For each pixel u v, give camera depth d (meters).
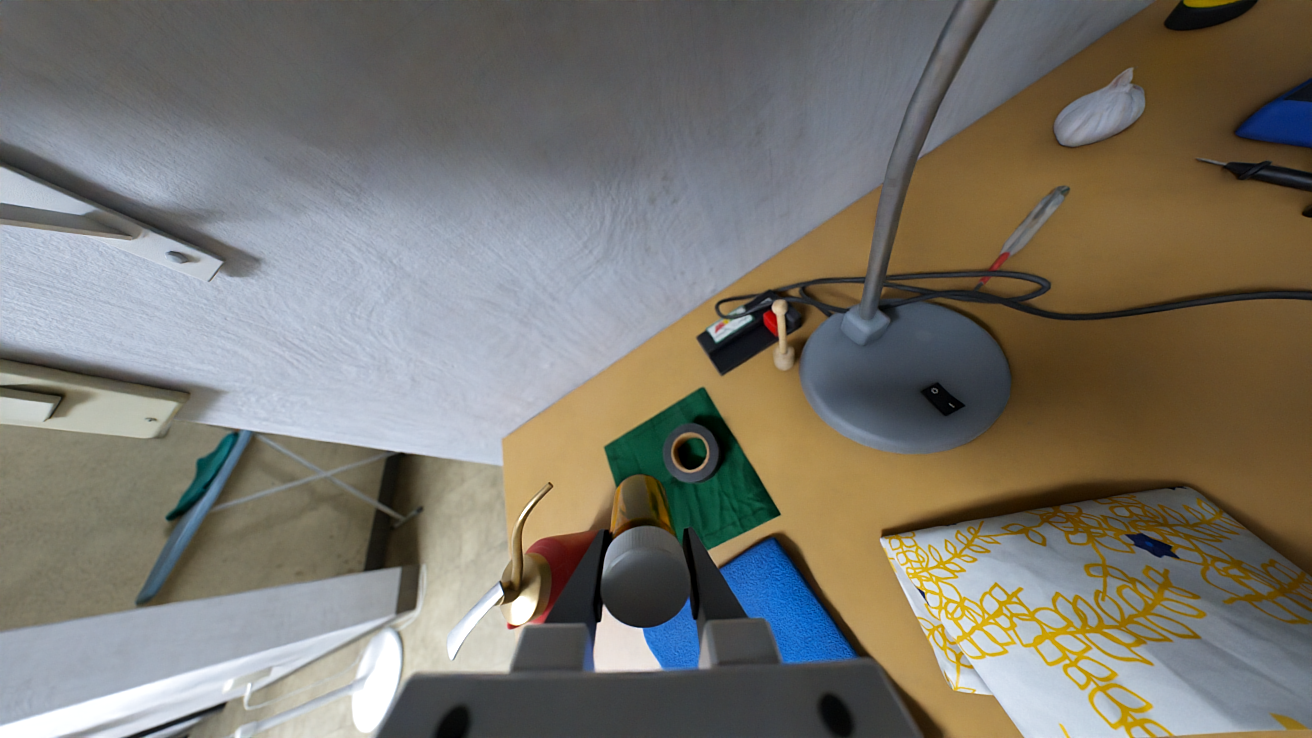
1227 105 0.213
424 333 0.266
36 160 0.120
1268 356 0.157
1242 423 0.152
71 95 0.112
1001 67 0.273
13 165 0.119
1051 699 0.118
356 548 1.601
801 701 0.053
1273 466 0.142
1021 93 0.298
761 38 0.189
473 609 0.189
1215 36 0.236
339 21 0.125
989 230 0.257
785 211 0.318
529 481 0.385
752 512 0.250
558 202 0.224
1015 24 0.244
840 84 0.232
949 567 0.165
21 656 0.659
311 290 0.203
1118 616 0.119
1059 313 0.205
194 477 1.246
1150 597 0.119
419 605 1.395
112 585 0.964
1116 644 0.115
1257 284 0.170
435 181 0.184
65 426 0.195
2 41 0.099
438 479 1.766
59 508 0.955
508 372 0.350
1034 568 0.144
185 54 0.116
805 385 0.261
